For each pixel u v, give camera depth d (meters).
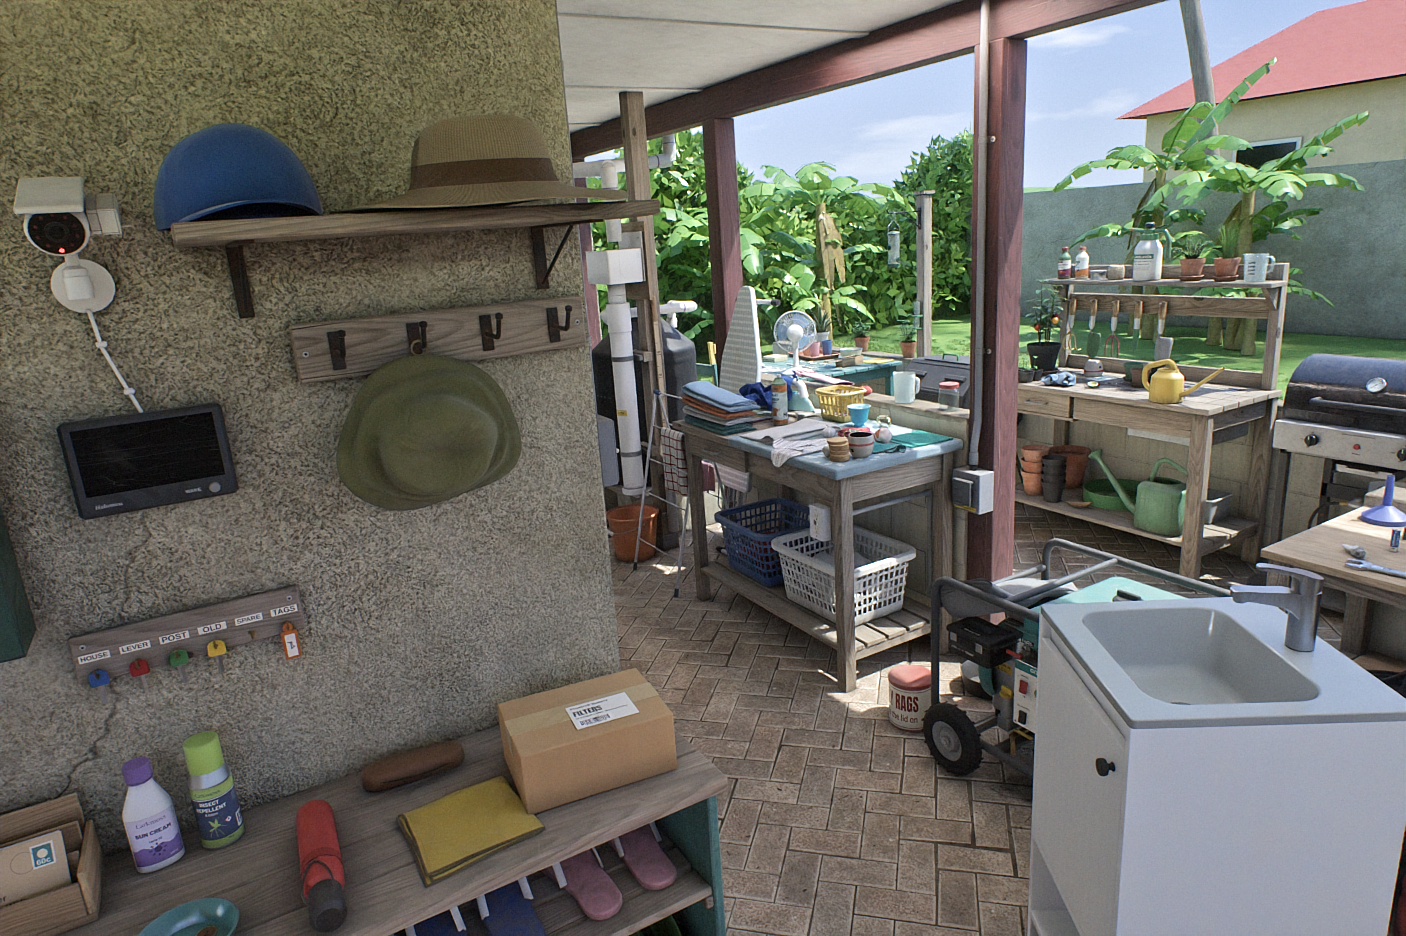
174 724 1.278
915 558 3.567
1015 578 2.862
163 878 1.207
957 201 14.396
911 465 3.158
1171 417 3.770
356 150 1.253
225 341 1.218
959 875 2.283
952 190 14.347
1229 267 3.819
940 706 2.684
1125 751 1.437
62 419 1.141
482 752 1.453
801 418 3.712
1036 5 2.650
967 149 14.746
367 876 1.183
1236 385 4.001
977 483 3.109
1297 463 3.865
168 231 1.157
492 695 1.526
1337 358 3.396
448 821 1.275
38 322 1.106
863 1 2.802
